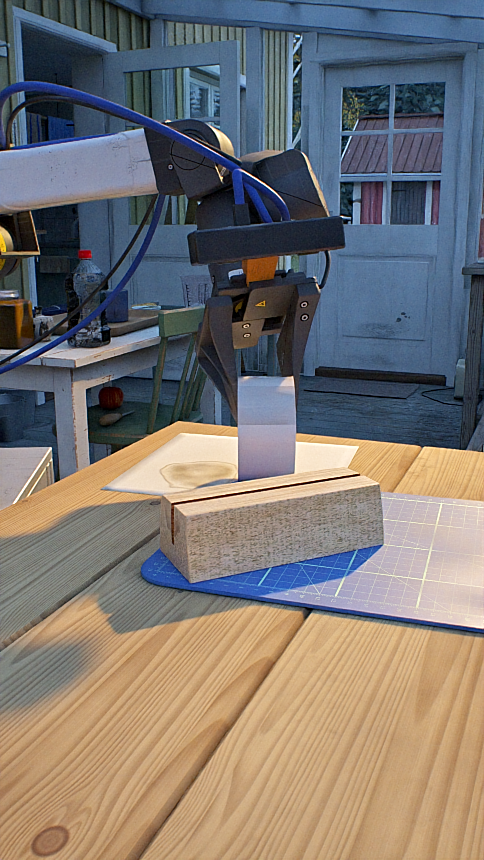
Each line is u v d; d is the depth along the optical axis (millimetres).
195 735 358
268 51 7023
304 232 624
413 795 319
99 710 377
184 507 511
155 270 4889
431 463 765
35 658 422
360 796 319
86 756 344
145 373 5090
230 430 888
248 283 668
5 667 413
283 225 619
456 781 327
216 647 434
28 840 295
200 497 529
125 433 2075
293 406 651
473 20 4188
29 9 3973
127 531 598
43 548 566
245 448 650
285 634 448
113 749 349
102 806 314
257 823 305
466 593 488
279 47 7273
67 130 7125
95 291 913
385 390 4733
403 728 363
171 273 4852
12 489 953
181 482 710
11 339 1840
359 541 554
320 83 4744
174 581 506
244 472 664
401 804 314
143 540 582
